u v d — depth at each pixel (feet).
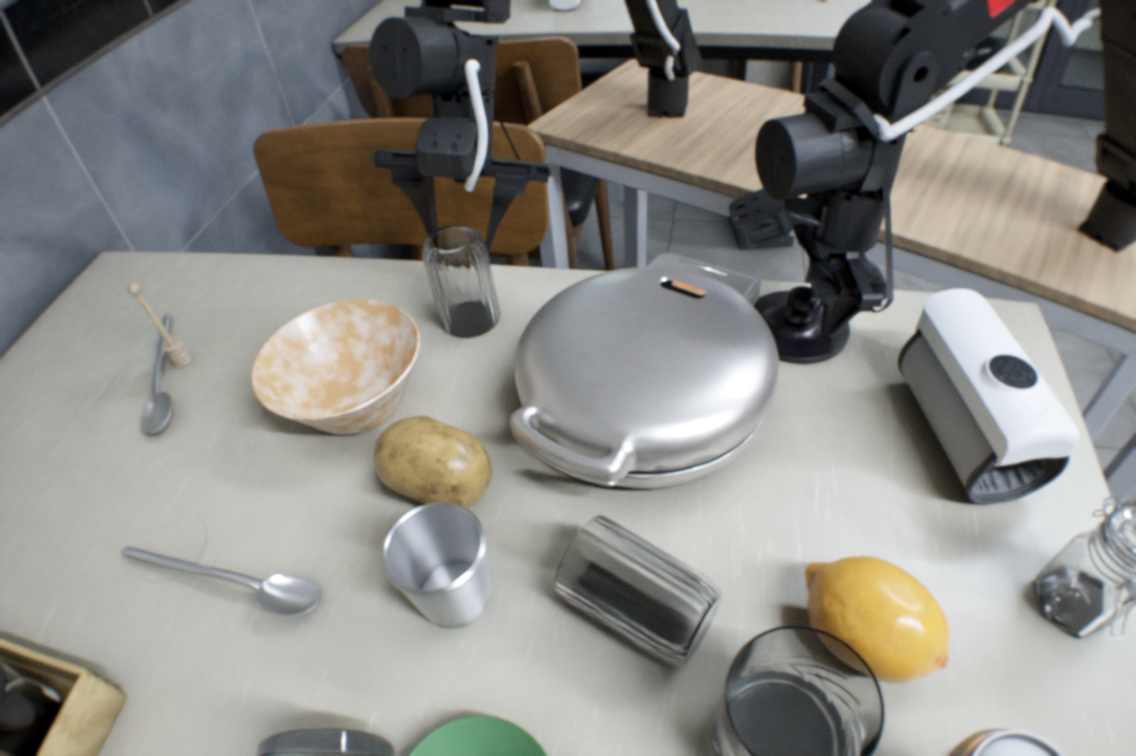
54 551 1.799
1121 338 2.051
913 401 1.902
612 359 1.707
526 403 1.695
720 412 1.589
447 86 1.769
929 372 1.732
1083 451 1.729
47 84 2.475
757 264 6.252
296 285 2.541
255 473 1.933
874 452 1.796
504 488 1.822
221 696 1.491
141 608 1.659
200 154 3.451
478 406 2.035
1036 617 1.443
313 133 3.064
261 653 1.558
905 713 1.343
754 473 1.786
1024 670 1.368
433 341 2.253
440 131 1.754
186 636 1.599
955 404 1.634
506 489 1.820
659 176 2.847
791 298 2.028
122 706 1.479
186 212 3.411
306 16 4.185
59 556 1.786
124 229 3.018
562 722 1.403
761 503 1.722
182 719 1.458
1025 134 7.637
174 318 2.480
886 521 1.653
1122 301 2.028
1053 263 2.179
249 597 1.661
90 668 1.552
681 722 1.382
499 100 3.862
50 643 1.603
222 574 1.651
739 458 1.823
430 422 1.701
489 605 1.597
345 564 1.705
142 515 1.862
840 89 1.536
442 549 1.627
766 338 1.749
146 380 2.256
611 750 1.357
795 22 4.012
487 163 1.962
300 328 2.073
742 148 2.833
